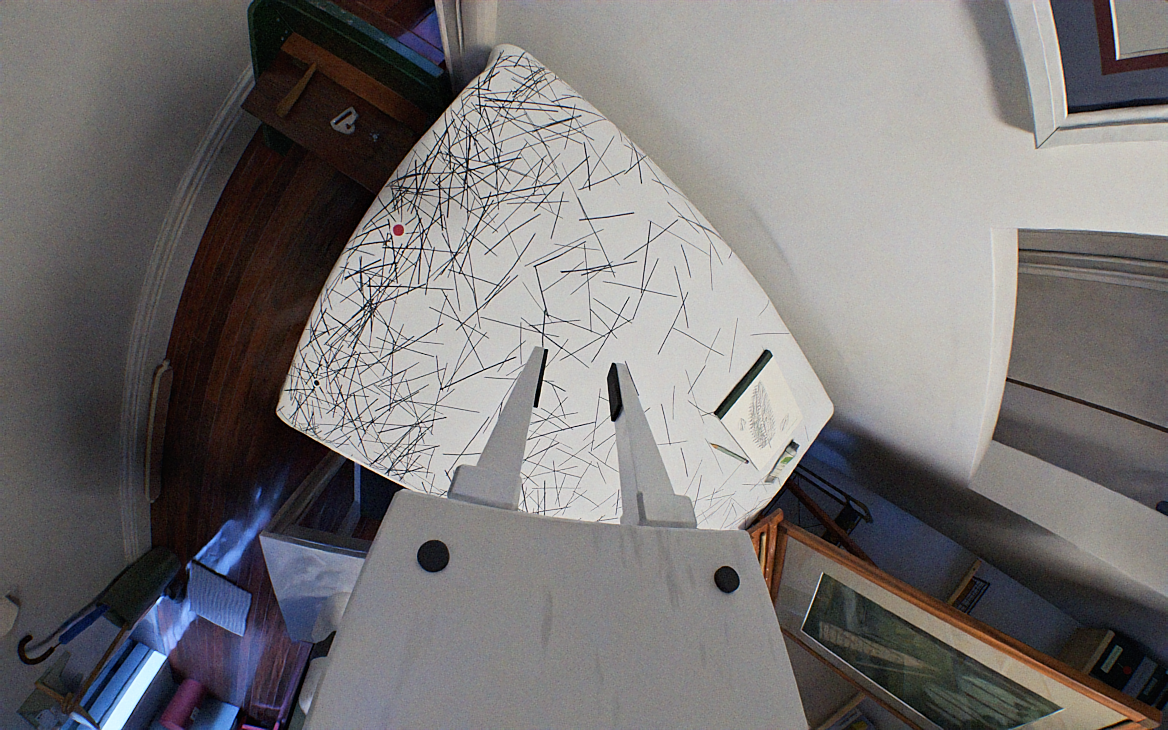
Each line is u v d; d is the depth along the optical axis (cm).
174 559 86.4
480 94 25.5
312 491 56.6
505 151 28.6
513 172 29.6
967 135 10.8
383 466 35.4
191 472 84.2
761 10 13.8
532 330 35.9
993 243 14.7
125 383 55.1
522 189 30.5
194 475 85.0
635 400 12.6
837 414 76.9
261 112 44.5
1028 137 7.3
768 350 46.6
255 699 131.4
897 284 28.0
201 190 55.2
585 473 44.4
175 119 35.2
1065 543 22.8
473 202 29.6
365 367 31.6
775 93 20.0
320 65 45.3
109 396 49.5
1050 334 38.2
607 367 40.0
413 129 59.0
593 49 26.5
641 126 35.6
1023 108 6.5
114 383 50.6
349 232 83.6
